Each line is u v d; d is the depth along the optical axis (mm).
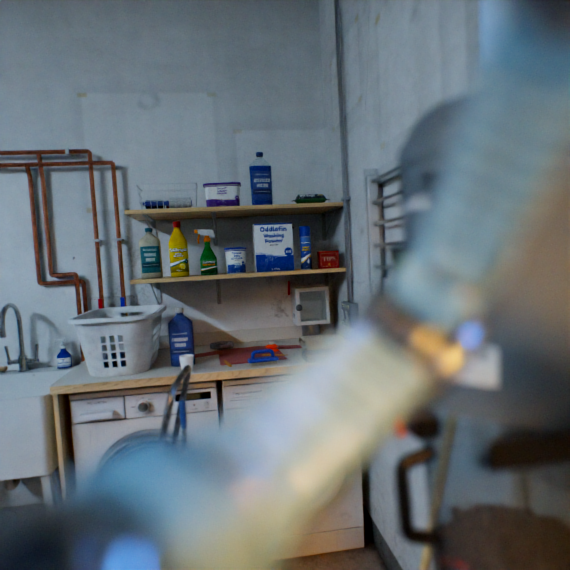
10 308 2392
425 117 666
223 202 2213
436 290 324
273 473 238
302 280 2605
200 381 2002
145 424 1950
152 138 2444
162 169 2460
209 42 2456
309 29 2528
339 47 2128
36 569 162
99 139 2406
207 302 2536
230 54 2476
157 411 1950
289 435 261
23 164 2305
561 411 573
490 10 1055
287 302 2600
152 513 203
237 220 2533
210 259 2240
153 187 2459
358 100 1967
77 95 2378
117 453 230
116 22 2384
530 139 221
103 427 1926
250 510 203
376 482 2056
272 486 231
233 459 233
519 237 269
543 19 182
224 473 227
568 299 563
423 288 329
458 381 628
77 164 2343
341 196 2324
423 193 654
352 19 1977
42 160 2372
